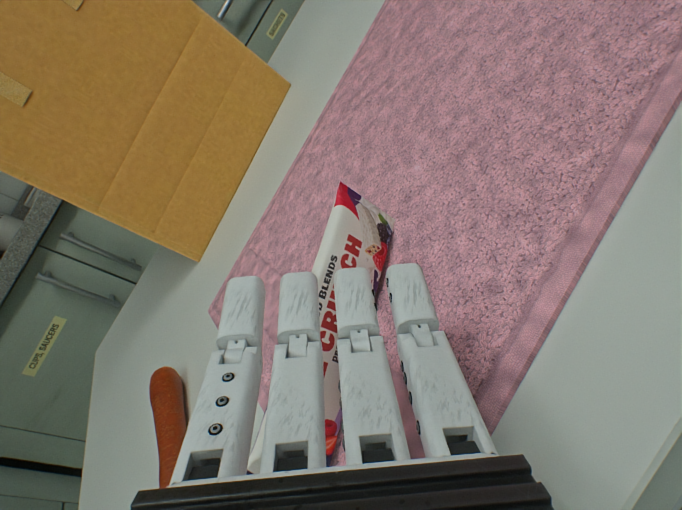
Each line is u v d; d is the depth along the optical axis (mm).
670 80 163
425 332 139
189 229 517
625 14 193
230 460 99
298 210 366
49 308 910
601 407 136
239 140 538
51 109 433
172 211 505
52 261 887
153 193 492
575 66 202
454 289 197
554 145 191
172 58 490
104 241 918
